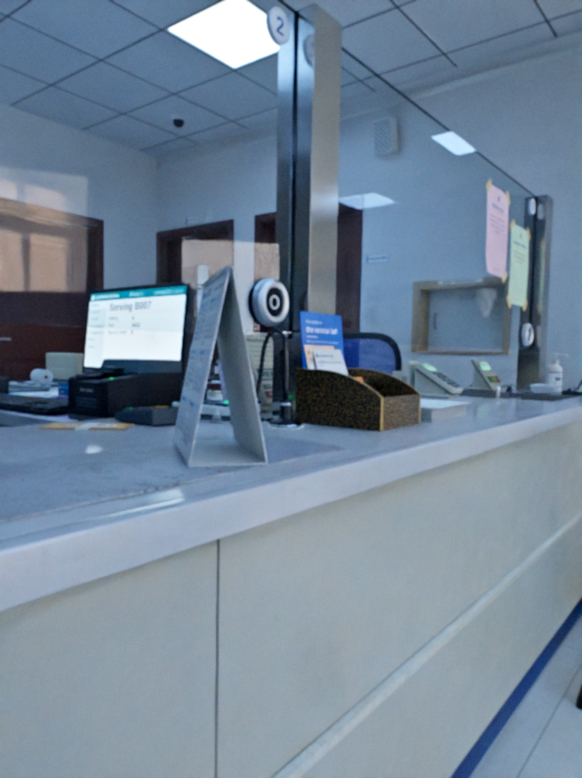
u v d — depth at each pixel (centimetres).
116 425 101.5
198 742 57.1
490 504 119.4
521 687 156.7
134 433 94.4
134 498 52.6
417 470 86.0
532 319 244.9
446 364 390.2
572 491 176.1
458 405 130.1
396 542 87.6
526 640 141.1
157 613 52.1
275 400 122.1
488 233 200.2
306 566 69.7
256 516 58.0
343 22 328.6
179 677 54.6
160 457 71.5
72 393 124.7
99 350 184.7
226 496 54.6
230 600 59.5
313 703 72.5
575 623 204.8
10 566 38.7
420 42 348.0
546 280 245.2
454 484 104.0
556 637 184.6
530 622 143.0
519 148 355.8
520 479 134.5
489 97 365.7
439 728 101.4
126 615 49.5
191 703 56.0
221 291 66.6
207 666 57.5
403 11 316.4
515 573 131.4
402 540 89.2
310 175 114.4
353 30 336.4
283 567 66.2
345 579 76.8
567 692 162.8
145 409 105.6
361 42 349.1
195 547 55.3
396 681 87.1
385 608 86.1
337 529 74.6
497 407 157.9
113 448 79.4
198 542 52.0
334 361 119.6
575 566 179.1
